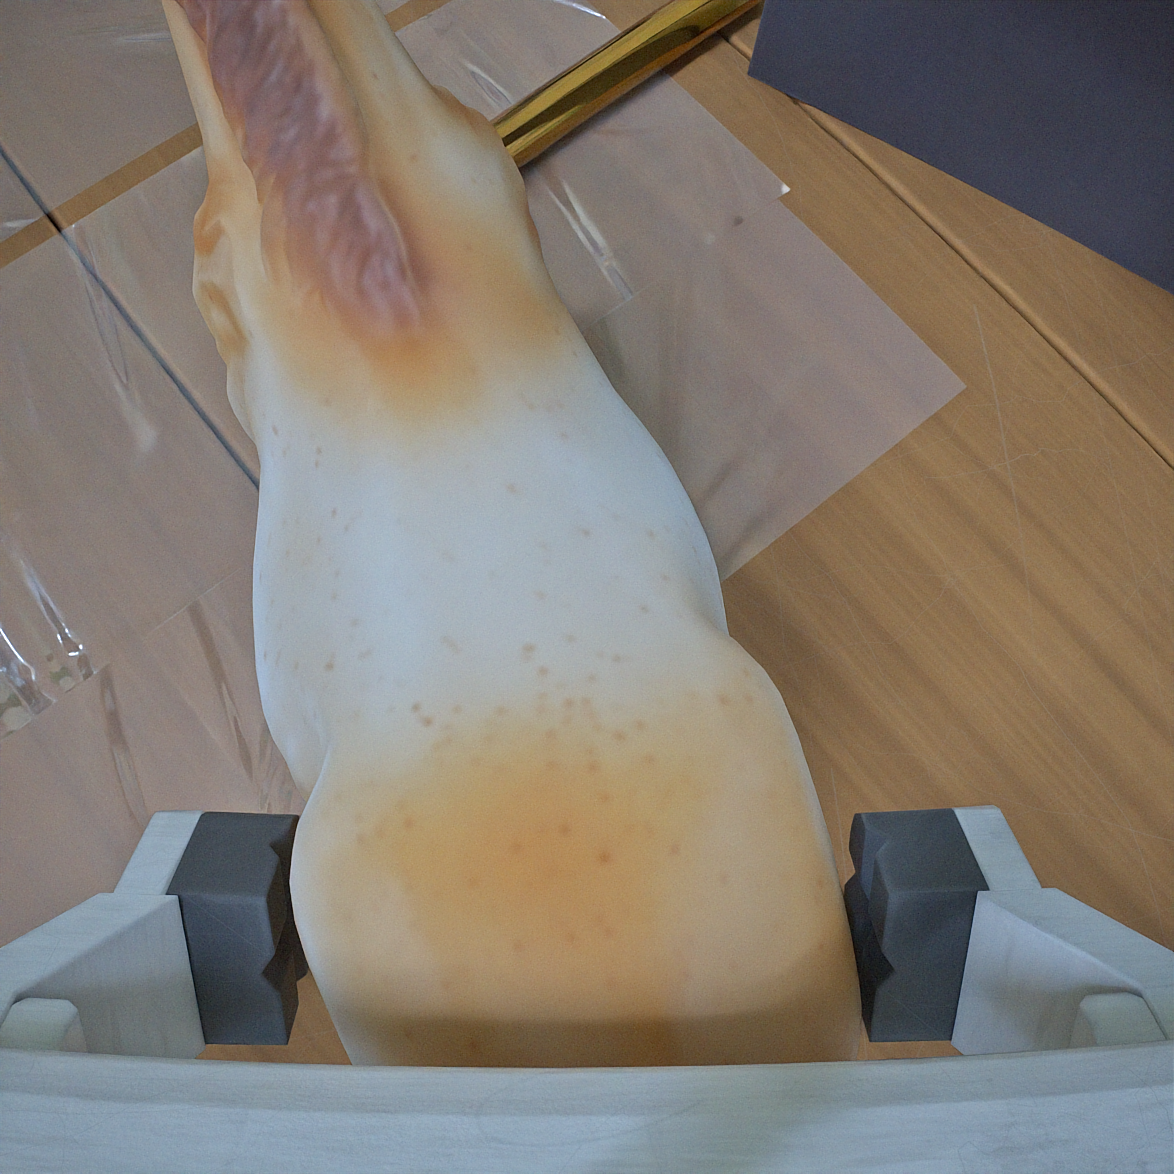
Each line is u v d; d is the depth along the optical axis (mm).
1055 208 289
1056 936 110
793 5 279
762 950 113
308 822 115
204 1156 76
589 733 112
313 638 126
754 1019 112
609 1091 83
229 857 123
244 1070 85
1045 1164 75
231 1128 79
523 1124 80
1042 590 262
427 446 126
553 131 284
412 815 110
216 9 120
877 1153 77
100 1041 111
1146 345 286
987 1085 82
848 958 121
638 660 117
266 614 135
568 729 112
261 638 135
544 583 120
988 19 256
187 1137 78
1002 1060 85
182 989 120
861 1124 79
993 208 296
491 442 126
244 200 130
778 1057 113
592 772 111
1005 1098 80
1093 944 108
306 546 132
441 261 129
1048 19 248
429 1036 111
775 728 119
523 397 130
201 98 131
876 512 265
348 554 127
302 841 115
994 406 277
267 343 132
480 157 138
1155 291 291
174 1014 119
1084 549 266
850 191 295
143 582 249
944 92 278
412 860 109
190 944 120
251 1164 76
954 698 252
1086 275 291
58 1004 100
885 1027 124
